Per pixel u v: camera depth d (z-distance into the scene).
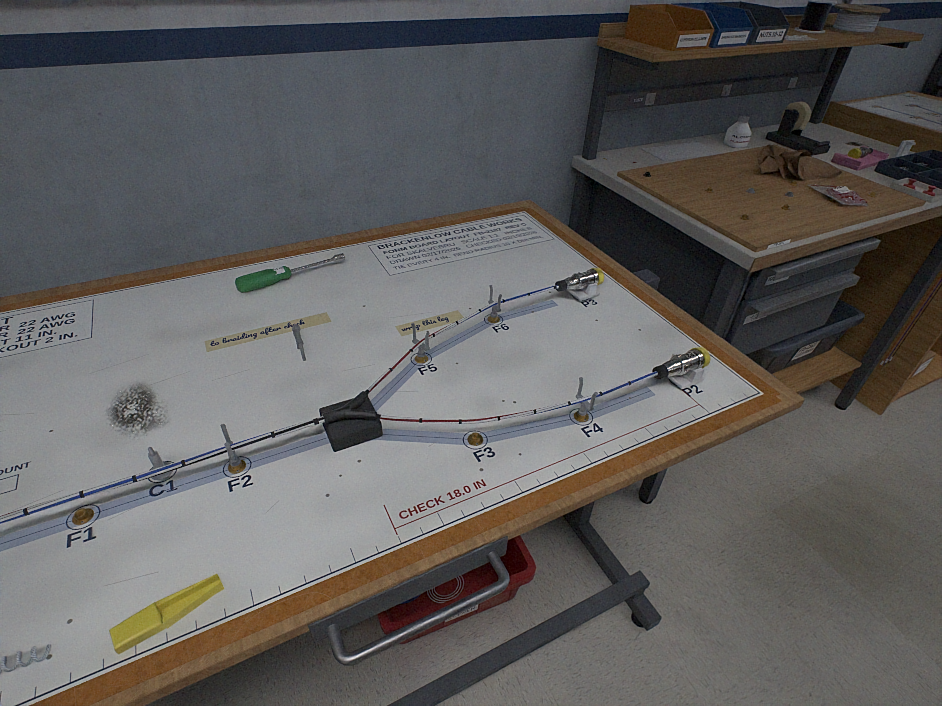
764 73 1.708
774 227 1.196
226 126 1.106
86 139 1.012
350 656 0.508
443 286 0.980
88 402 0.724
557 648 1.361
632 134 1.606
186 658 0.484
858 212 1.276
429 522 0.601
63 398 0.728
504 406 0.747
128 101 1.008
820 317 1.455
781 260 1.156
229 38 1.023
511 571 1.455
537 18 1.272
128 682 0.468
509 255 1.078
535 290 0.981
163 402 0.729
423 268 1.027
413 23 1.155
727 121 1.756
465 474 0.654
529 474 0.658
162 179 1.108
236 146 1.136
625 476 0.661
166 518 0.593
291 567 0.554
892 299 1.910
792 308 1.349
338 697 1.259
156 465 0.626
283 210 1.260
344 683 1.283
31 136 0.973
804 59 1.753
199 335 0.844
